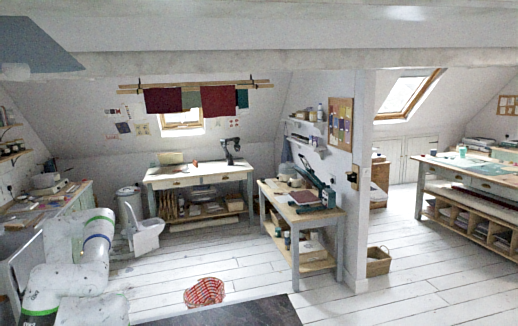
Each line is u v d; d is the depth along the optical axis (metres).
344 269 2.965
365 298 2.723
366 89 2.365
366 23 1.304
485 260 3.219
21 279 2.085
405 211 4.527
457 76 4.591
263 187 3.578
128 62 1.816
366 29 1.445
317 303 2.686
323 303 2.683
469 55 2.424
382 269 3.018
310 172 2.813
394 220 4.244
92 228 1.219
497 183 3.049
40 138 3.787
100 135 3.972
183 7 0.422
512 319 2.418
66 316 1.219
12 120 2.935
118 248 3.805
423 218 4.269
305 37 1.600
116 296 1.312
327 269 3.177
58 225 1.280
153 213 3.907
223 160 4.654
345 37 1.658
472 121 5.701
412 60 2.303
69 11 0.416
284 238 3.204
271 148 4.938
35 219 2.617
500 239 3.174
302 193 2.963
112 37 1.361
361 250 2.713
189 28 1.246
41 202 3.067
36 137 3.700
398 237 3.773
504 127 5.142
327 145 3.080
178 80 3.530
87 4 0.388
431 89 4.722
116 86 3.411
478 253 3.354
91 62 1.767
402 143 5.549
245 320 1.464
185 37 1.444
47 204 2.997
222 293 2.617
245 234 4.022
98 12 0.428
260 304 1.568
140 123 3.955
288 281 3.008
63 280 0.930
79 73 1.764
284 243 3.366
